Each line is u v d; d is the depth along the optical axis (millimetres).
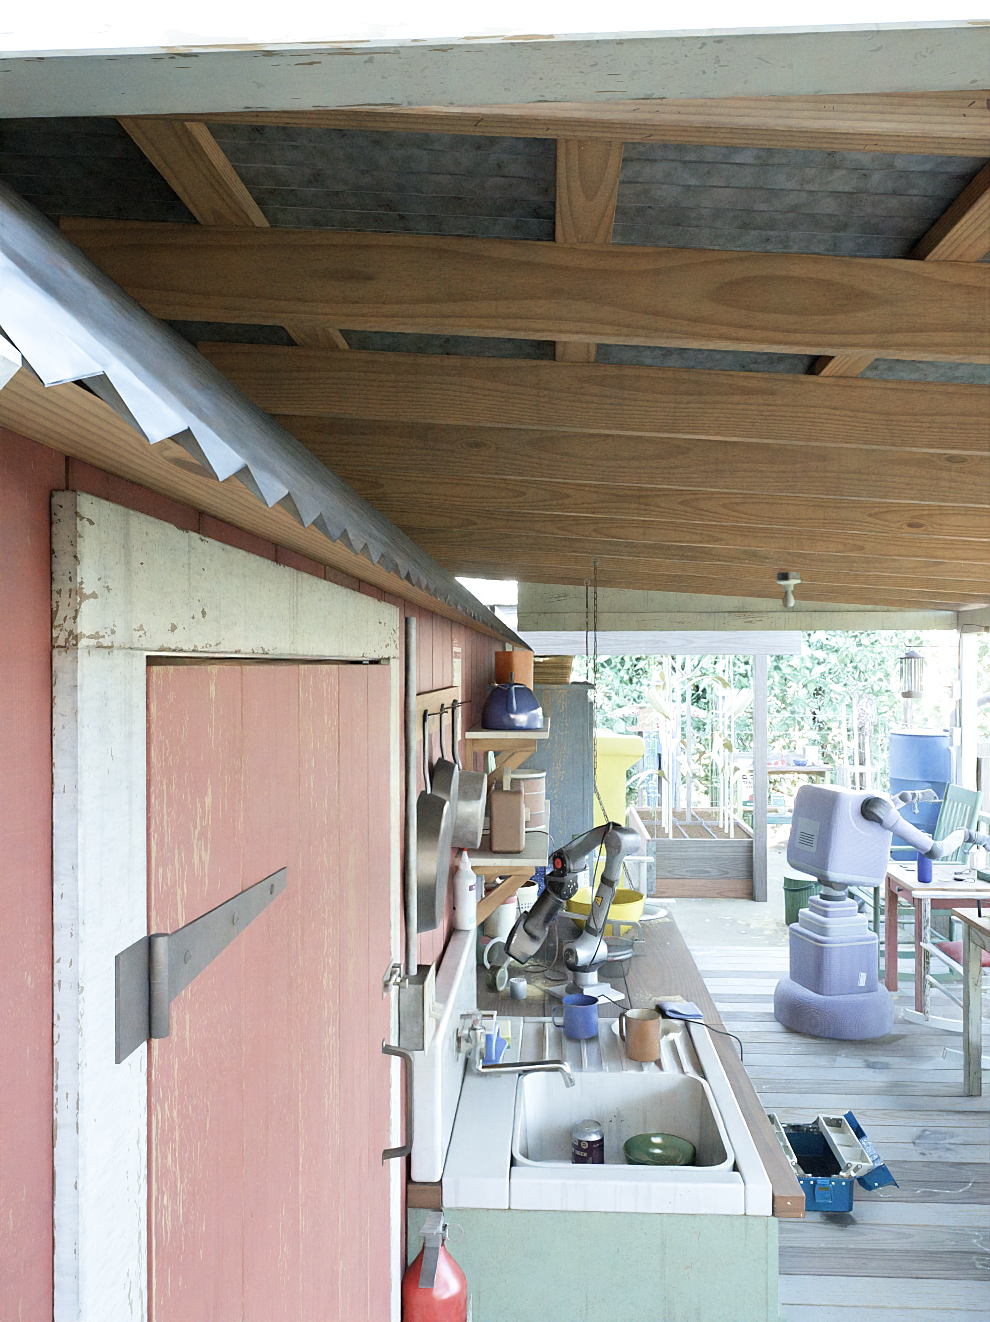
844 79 360
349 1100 1210
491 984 2795
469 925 2488
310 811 1018
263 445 764
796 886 6940
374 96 370
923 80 361
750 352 2166
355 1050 1247
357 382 2205
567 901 3377
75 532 525
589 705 3852
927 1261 3084
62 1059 527
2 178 1542
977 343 1536
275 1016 890
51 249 772
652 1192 1744
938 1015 5233
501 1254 1759
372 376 2203
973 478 2743
